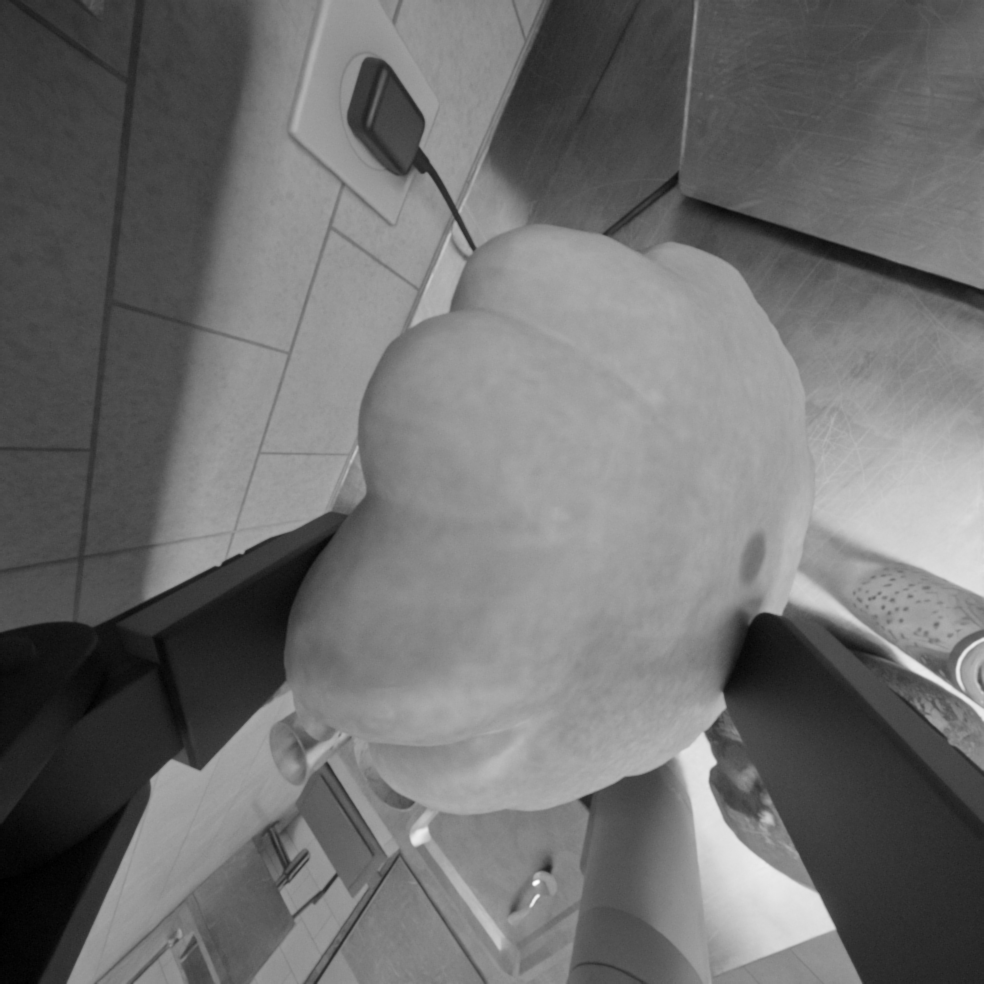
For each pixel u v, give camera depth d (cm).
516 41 25.1
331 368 30.2
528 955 43.7
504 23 23.8
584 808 37.2
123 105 14.7
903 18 13.4
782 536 6.1
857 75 15.7
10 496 19.6
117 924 76.1
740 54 17.5
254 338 24.1
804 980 104.9
